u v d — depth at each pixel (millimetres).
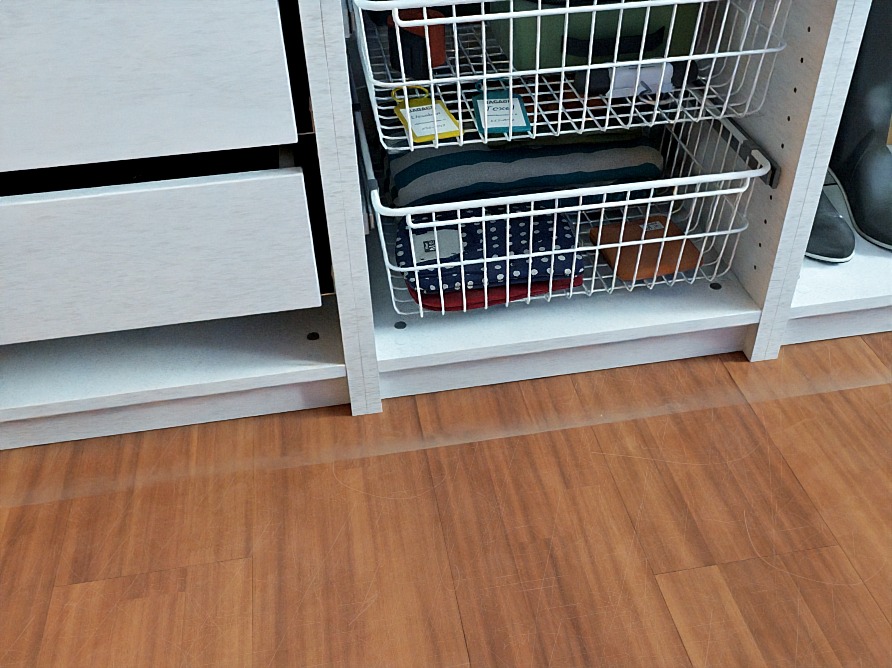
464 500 943
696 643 804
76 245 856
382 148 1287
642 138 1202
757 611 828
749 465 972
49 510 947
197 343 1038
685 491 946
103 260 871
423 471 978
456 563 880
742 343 1117
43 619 841
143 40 750
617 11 983
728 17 1051
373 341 986
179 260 885
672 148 1270
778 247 1003
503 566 876
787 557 875
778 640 804
